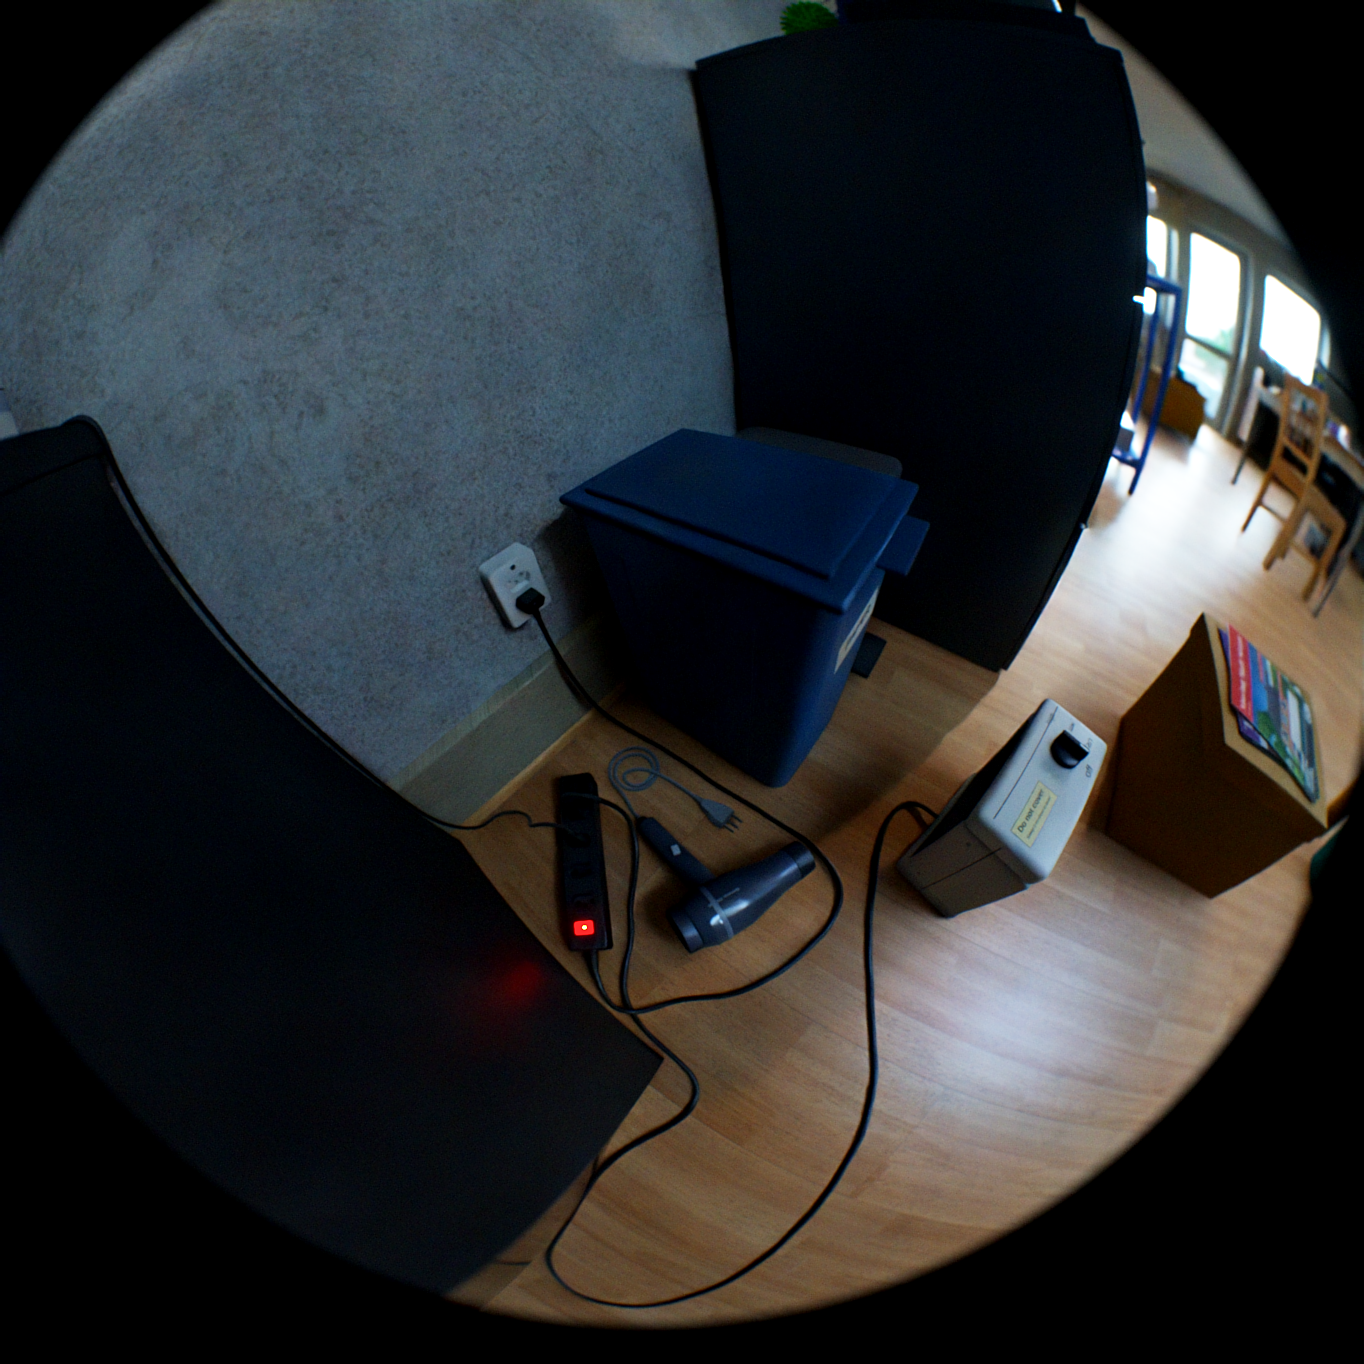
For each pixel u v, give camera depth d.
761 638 0.369
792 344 0.578
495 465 0.451
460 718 0.546
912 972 0.330
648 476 0.445
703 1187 0.153
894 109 0.226
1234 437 1.188
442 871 0.392
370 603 0.397
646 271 0.474
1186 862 0.192
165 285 0.127
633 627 0.552
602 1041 0.271
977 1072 0.182
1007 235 0.259
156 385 0.161
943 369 0.438
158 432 0.178
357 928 0.171
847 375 0.549
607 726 0.712
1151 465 1.072
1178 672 0.311
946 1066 0.210
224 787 0.151
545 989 0.311
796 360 0.592
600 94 0.282
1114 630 0.593
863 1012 0.310
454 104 0.203
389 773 0.481
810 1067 0.271
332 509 0.333
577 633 0.644
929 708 0.614
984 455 0.463
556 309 0.416
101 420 0.128
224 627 0.278
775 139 0.352
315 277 0.227
